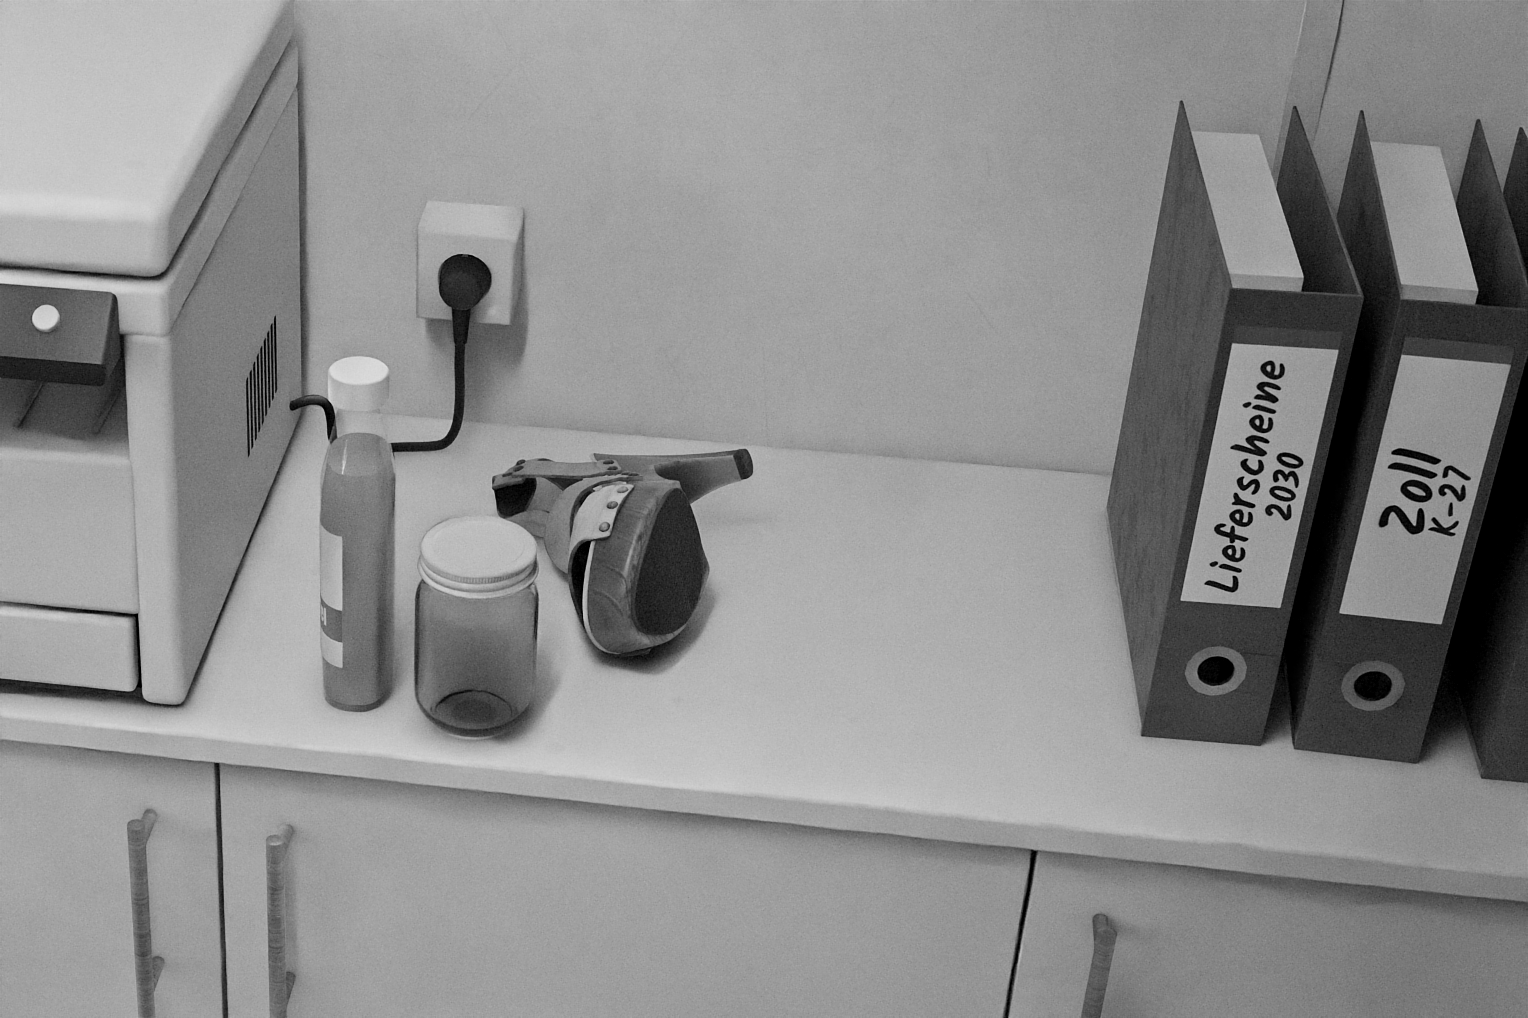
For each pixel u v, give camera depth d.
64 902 1.902
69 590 1.760
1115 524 1.949
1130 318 1.988
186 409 1.711
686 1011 1.850
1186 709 1.754
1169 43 1.872
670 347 2.071
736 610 1.900
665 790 1.736
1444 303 1.573
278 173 1.928
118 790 1.837
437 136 2.012
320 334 2.123
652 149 1.986
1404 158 1.767
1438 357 1.591
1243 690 1.739
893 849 1.743
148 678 1.787
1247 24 1.854
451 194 2.036
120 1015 1.952
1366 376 1.659
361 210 2.057
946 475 2.050
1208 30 1.862
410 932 1.857
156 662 1.778
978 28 1.891
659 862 1.784
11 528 1.741
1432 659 1.700
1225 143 1.790
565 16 1.943
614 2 1.930
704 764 1.751
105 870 1.879
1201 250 1.694
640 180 2.001
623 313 2.063
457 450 2.089
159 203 1.608
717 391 2.084
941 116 1.931
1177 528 1.698
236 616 1.900
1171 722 1.761
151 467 1.695
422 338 2.108
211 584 1.842
